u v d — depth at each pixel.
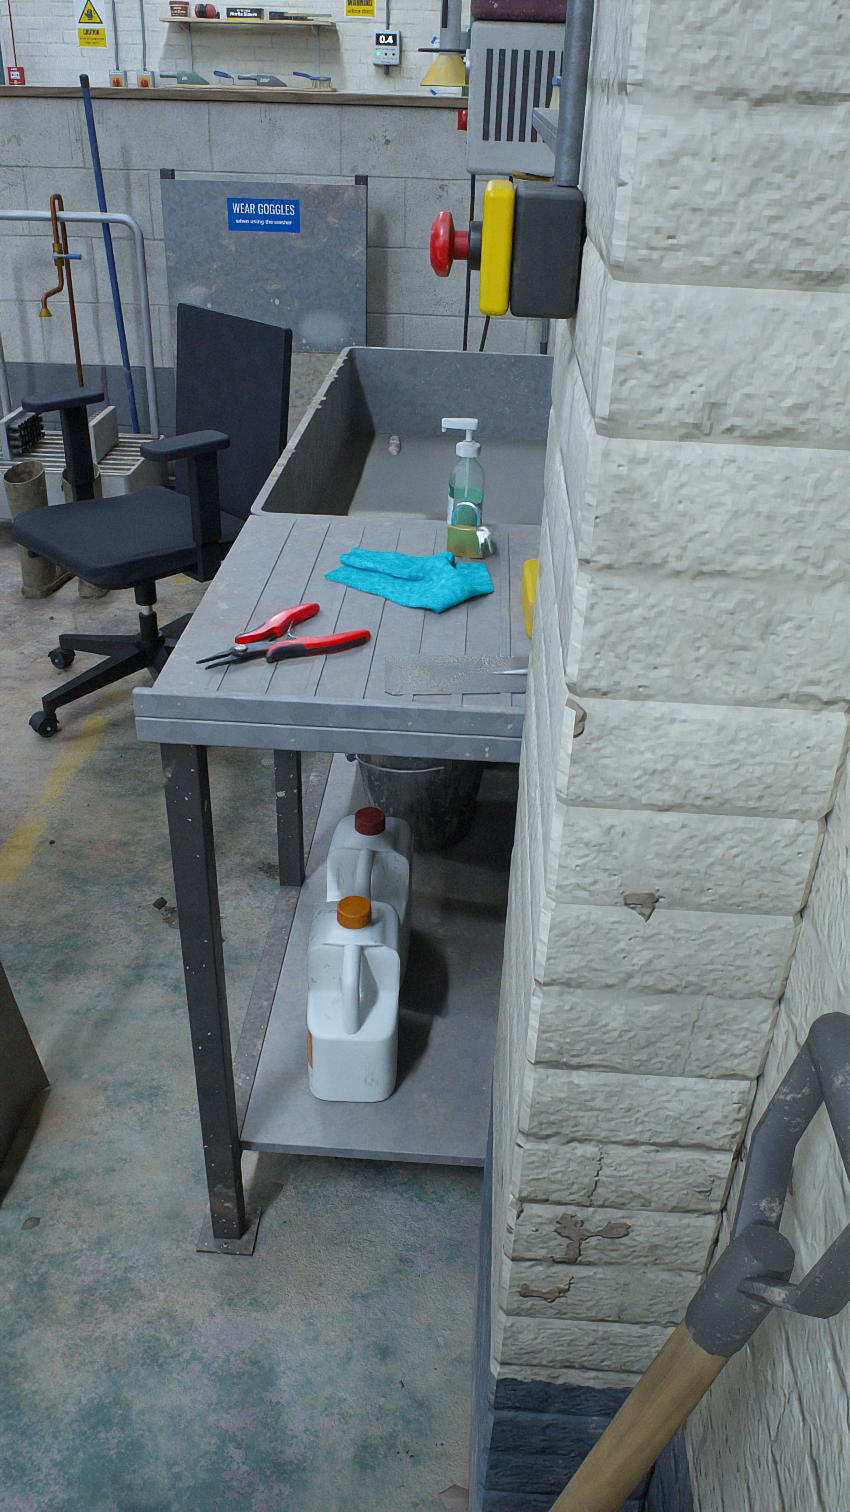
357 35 7.020
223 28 7.040
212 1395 1.414
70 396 2.746
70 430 2.808
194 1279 1.552
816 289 0.533
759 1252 0.618
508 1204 0.902
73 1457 1.343
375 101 3.736
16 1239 1.595
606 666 0.640
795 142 0.500
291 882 2.034
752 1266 0.614
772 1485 0.716
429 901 2.011
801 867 0.703
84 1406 1.396
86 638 3.009
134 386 4.293
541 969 0.760
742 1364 0.806
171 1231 1.616
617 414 0.567
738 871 0.707
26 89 3.773
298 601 1.409
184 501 2.880
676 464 0.578
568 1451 1.067
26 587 3.475
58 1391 1.411
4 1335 1.472
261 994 1.798
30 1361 1.443
